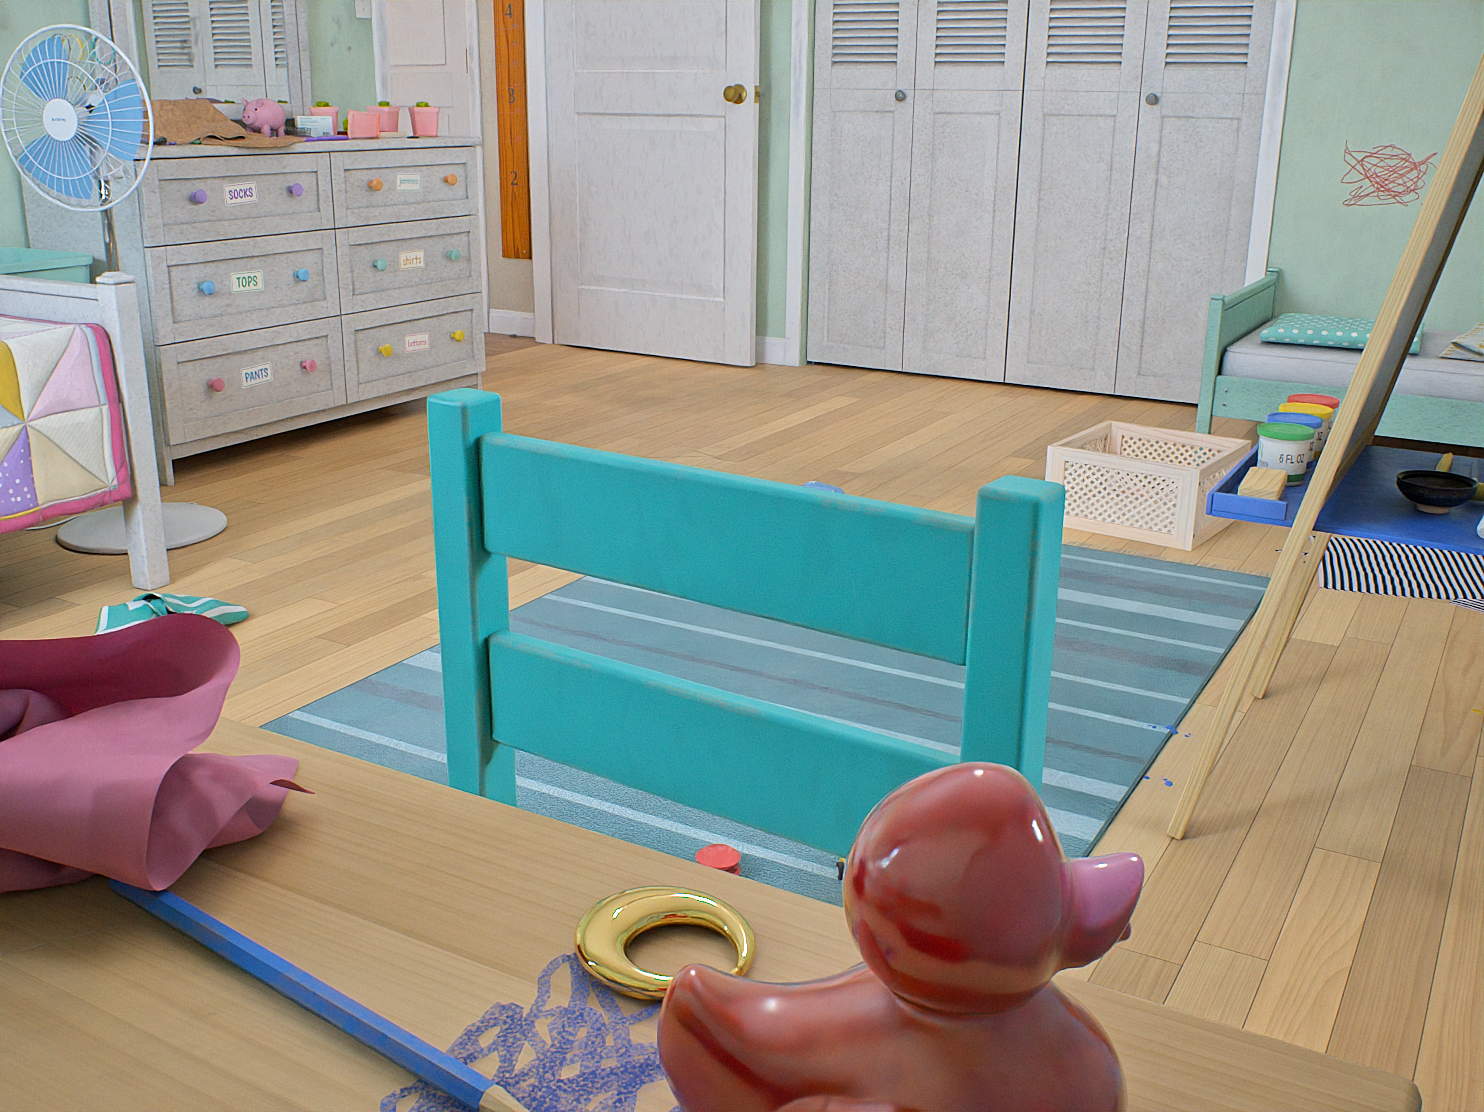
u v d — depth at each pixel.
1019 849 0.248
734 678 2.379
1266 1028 1.499
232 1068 0.313
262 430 3.743
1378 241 4.106
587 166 5.227
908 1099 0.254
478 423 0.810
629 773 0.807
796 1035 0.266
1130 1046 0.323
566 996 0.340
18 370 2.479
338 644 2.519
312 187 3.740
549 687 0.826
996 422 4.299
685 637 2.556
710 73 4.861
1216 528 3.210
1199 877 1.792
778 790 0.749
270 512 3.303
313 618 2.642
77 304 2.677
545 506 0.793
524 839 0.411
